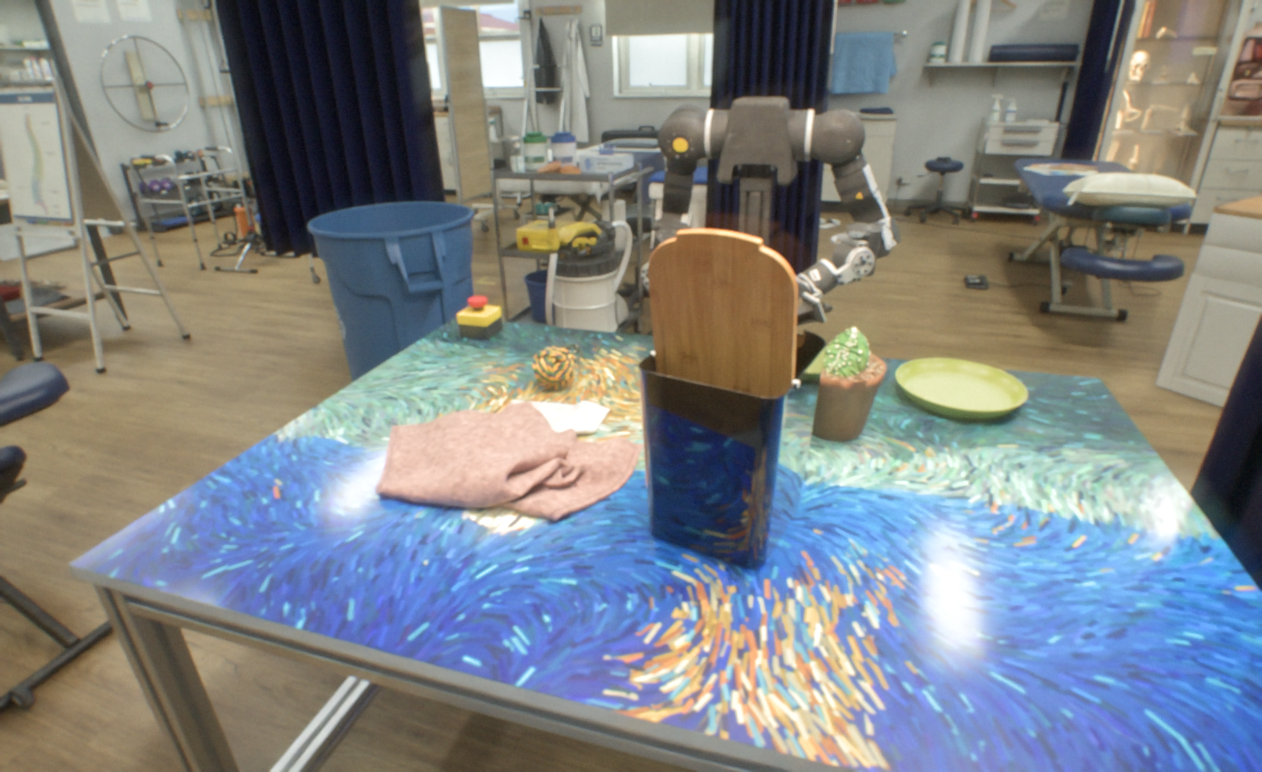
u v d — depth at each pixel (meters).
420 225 2.948
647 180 4.808
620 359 1.319
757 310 0.669
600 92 7.021
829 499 0.882
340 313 2.598
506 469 0.860
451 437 0.987
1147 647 0.644
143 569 0.772
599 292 2.655
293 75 3.030
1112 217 3.006
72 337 3.664
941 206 6.001
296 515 0.867
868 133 6.008
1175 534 0.799
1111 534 0.802
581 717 0.611
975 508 0.857
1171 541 0.787
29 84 8.481
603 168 3.127
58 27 5.441
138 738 1.413
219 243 5.473
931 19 5.826
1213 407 2.705
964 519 0.837
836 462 0.965
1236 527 1.201
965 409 1.042
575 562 0.778
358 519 0.858
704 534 0.771
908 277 4.442
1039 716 0.578
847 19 6.035
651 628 0.683
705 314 0.703
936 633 0.668
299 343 3.526
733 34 2.377
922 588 0.727
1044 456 0.967
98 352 3.179
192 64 6.577
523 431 0.985
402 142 3.047
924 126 6.172
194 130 6.686
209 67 6.751
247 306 4.110
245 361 3.315
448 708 1.482
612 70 6.892
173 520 0.858
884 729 0.571
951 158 6.202
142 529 0.841
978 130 6.041
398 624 0.692
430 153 3.057
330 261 2.465
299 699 1.505
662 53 6.878
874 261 1.273
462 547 0.805
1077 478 0.913
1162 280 2.931
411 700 1.502
